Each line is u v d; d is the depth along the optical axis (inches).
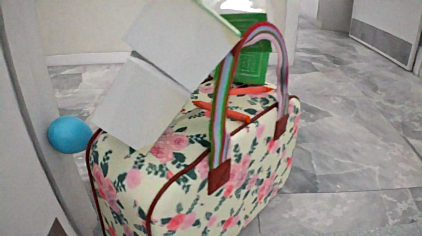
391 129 34.31
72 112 39.01
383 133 33.43
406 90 47.52
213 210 14.98
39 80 13.68
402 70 59.39
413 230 19.08
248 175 16.90
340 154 29.74
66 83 49.62
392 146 30.67
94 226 20.97
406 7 55.54
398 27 60.55
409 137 32.35
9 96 9.27
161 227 11.84
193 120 15.24
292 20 51.14
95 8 52.70
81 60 59.00
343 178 26.14
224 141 12.91
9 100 9.28
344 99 42.75
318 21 101.41
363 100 42.59
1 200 8.45
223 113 12.29
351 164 28.04
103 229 17.75
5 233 8.37
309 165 28.26
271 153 18.61
